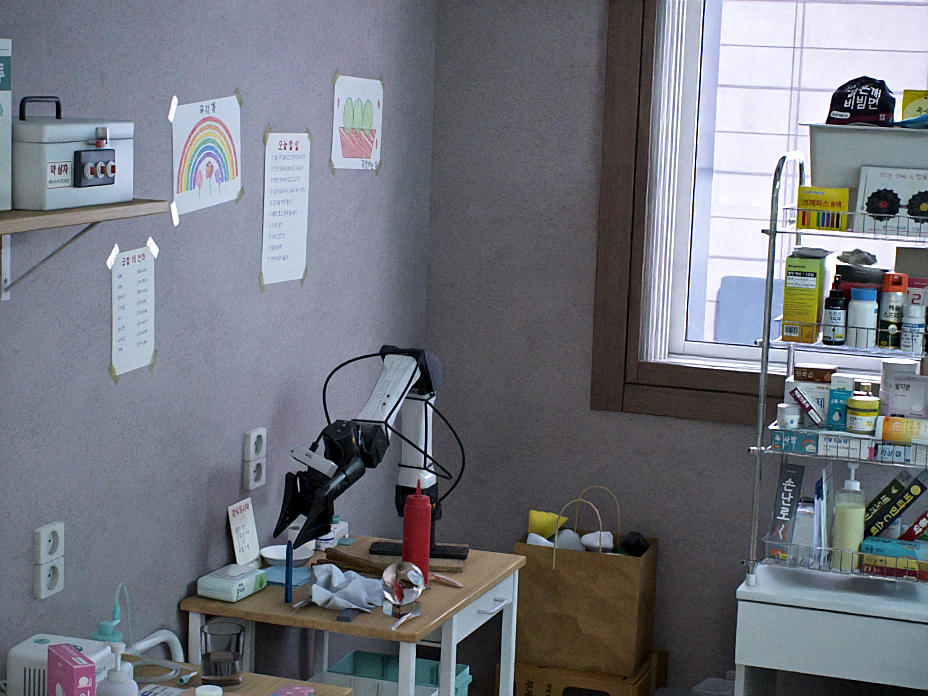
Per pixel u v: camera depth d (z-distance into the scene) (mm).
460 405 4879
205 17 3673
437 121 4807
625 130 4635
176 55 3581
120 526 3535
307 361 4237
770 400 4601
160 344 3617
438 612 3754
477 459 4882
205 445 3821
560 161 4717
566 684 4511
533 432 4824
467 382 4865
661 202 4733
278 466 4144
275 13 3948
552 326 4775
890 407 4119
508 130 4751
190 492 3778
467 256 4825
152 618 3678
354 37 4326
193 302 3724
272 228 4015
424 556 3928
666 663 4713
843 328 4033
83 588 3431
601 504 4790
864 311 4001
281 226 4054
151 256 3555
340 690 3265
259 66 3901
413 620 3695
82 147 2936
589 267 4726
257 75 3896
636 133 4630
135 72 3449
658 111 4627
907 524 4551
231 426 3920
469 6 4745
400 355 3970
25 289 3179
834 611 4045
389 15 4501
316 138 4183
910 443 3990
